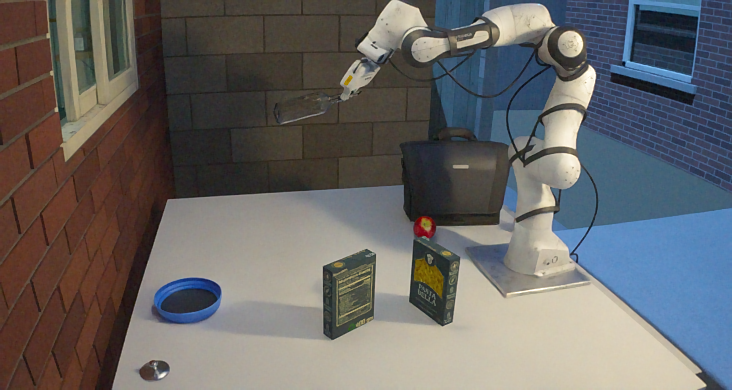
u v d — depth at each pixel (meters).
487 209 1.784
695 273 2.856
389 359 1.122
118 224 1.412
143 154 1.880
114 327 1.256
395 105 2.879
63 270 0.931
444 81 4.714
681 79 4.852
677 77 4.905
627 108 5.664
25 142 0.770
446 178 1.762
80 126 1.147
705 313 2.441
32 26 0.789
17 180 0.731
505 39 1.301
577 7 6.367
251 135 2.743
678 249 3.171
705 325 2.337
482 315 1.287
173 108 2.591
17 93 0.731
